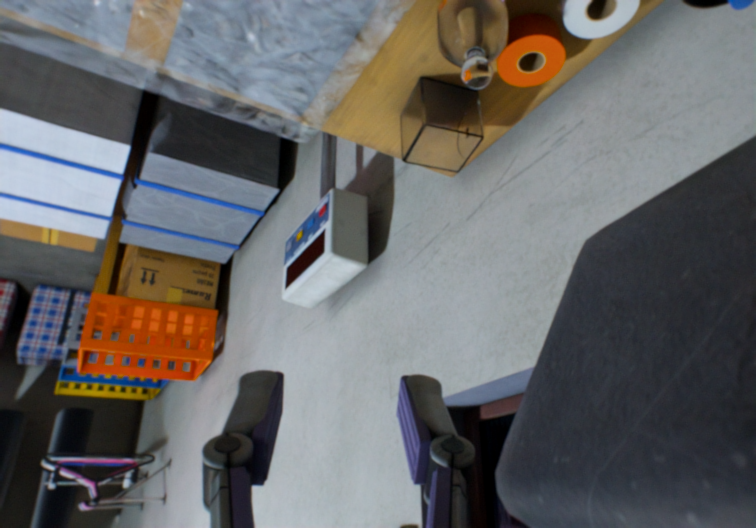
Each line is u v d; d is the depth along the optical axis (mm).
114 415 3379
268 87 585
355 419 988
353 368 1037
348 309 1112
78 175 1475
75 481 2434
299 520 1098
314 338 1233
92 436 3272
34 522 2565
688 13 563
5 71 1273
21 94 1273
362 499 908
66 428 2655
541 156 711
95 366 1949
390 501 837
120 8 538
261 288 1680
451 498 123
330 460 1038
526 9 575
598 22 553
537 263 675
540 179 703
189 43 581
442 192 900
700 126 524
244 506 114
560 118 695
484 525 791
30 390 3186
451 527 115
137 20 550
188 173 1492
